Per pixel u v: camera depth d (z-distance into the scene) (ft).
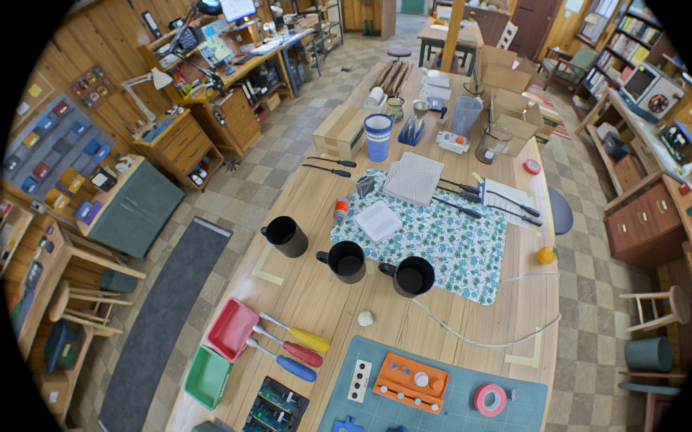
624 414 2.189
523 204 1.794
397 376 1.249
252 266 1.724
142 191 4.505
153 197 4.884
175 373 3.520
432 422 1.083
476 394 1.123
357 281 1.566
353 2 11.831
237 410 1.157
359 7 12.084
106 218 3.648
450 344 1.338
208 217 5.621
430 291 1.540
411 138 2.265
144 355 3.656
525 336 1.292
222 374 1.279
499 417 1.035
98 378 3.182
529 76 1.988
